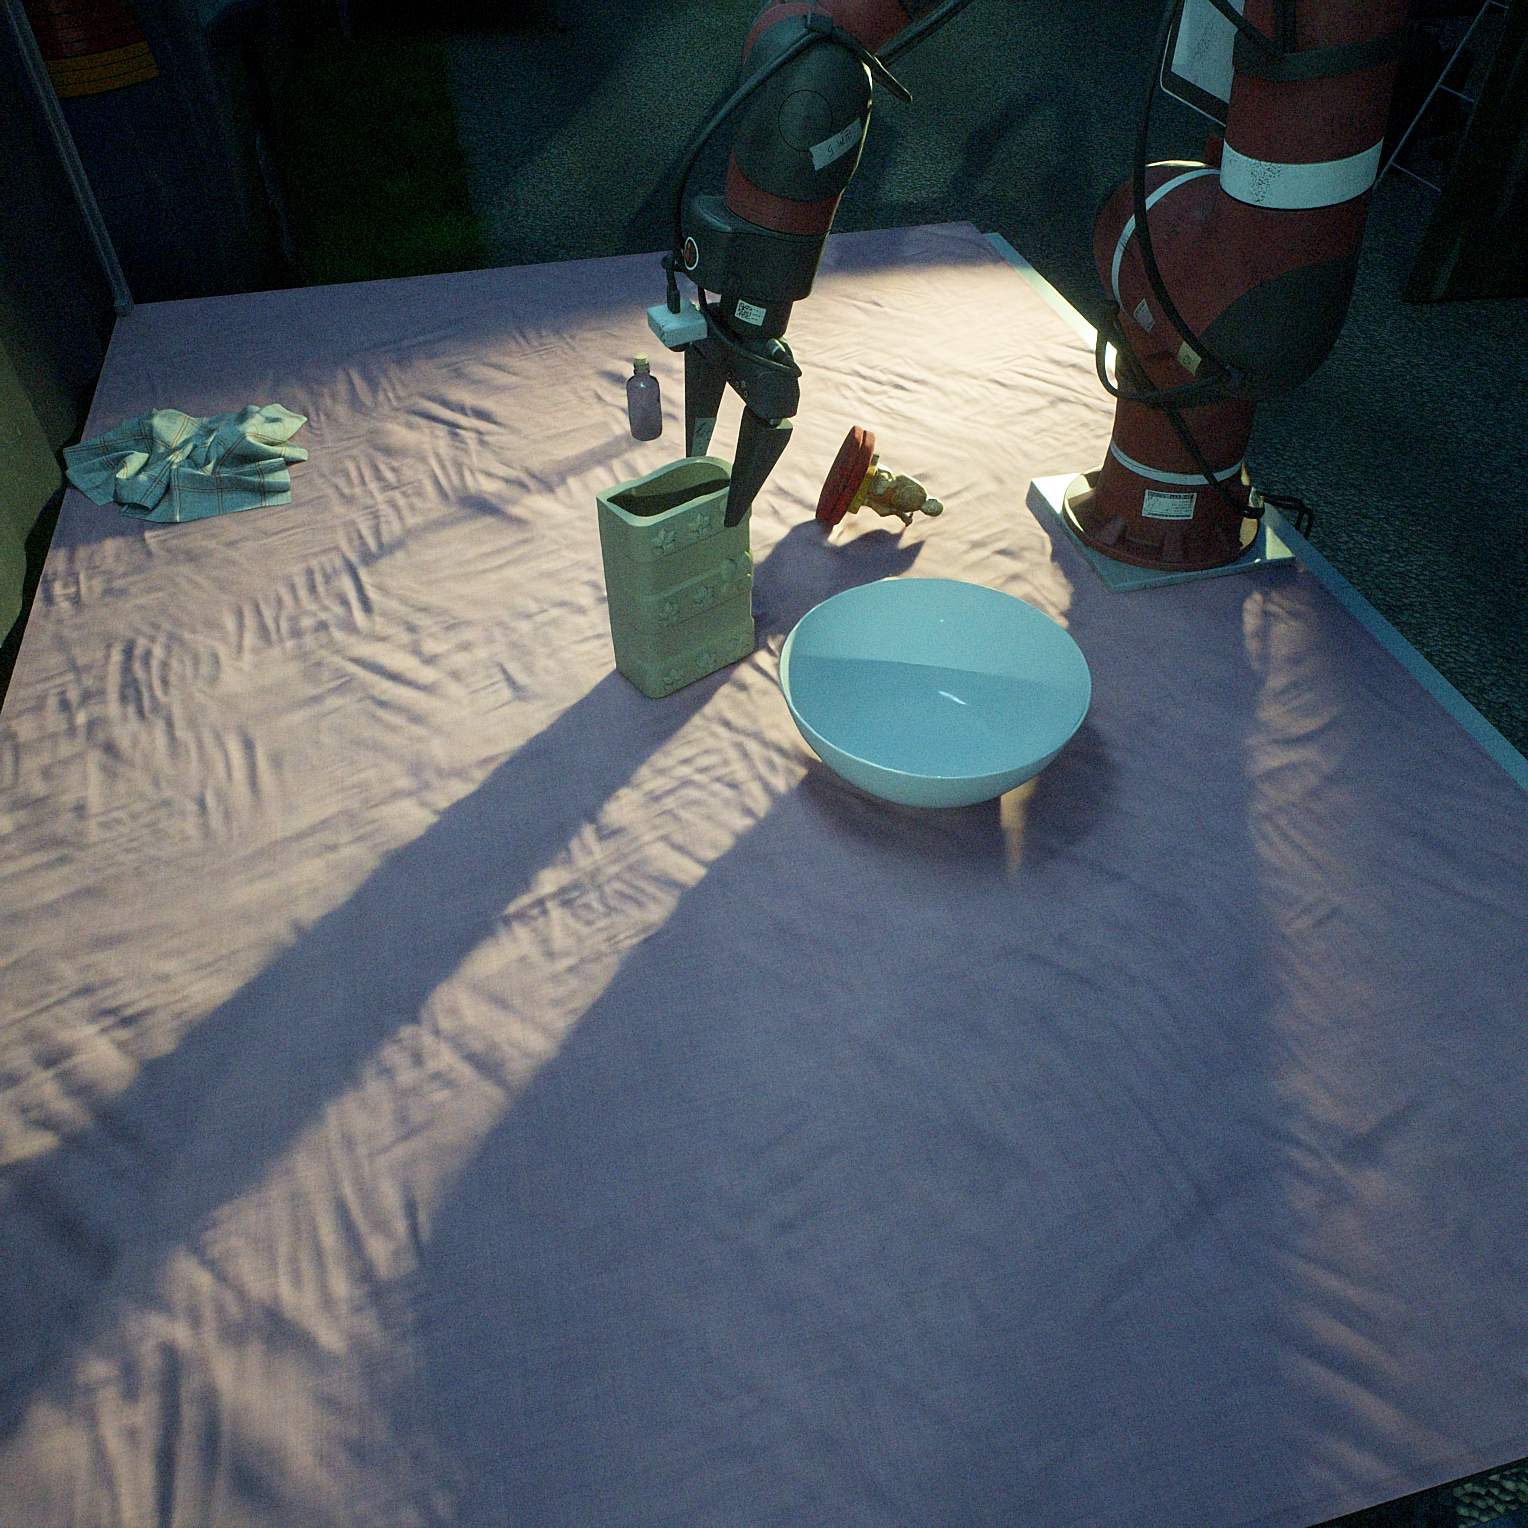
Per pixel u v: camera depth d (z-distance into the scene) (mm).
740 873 990
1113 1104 841
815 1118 833
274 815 1037
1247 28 783
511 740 1103
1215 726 1116
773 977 917
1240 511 1240
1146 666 1177
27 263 1459
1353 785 1062
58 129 1580
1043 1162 810
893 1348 725
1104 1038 879
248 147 2999
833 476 1313
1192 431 1201
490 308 1750
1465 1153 815
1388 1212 785
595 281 1817
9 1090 849
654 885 981
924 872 991
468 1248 769
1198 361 988
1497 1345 727
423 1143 820
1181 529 1270
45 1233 776
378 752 1092
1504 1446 687
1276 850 1008
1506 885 981
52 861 1000
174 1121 832
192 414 1530
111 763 1082
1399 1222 781
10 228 1424
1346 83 801
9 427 1303
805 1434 692
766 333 955
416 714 1128
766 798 1051
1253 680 1162
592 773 1073
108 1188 797
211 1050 872
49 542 2674
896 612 1125
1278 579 1279
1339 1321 737
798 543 1327
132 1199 792
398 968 923
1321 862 998
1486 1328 734
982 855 1004
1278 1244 770
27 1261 763
